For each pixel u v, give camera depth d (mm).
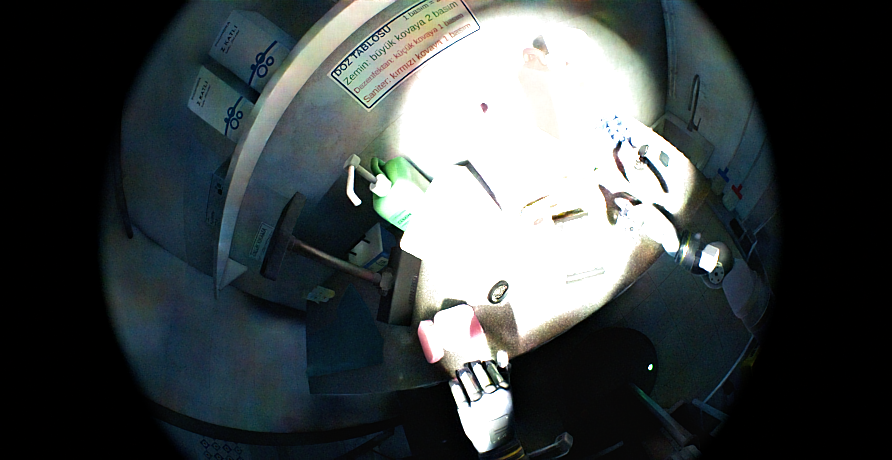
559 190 454
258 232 607
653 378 348
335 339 707
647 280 724
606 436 412
